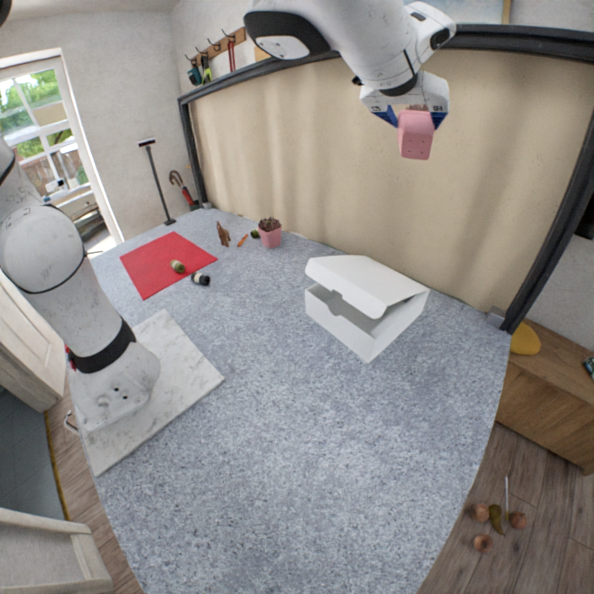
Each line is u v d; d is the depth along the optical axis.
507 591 0.377
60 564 0.366
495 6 0.358
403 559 0.207
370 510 0.267
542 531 0.490
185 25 1.180
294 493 0.295
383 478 0.301
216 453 0.344
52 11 0.635
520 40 0.196
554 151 0.279
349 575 0.201
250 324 0.575
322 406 0.407
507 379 0.760
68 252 0.208
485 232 0.468
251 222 1.067
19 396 0.872
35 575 0.270
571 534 0.433
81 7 0.729
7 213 0.194
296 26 0.151
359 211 0.683
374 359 0.476
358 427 0.371
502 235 0.439
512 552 0.476
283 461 0.335
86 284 0.279
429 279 0.637
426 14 0.152
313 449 0.348
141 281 0.749
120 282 0.763
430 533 0.227
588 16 0.216
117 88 1.282
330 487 0.299
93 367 0.329
